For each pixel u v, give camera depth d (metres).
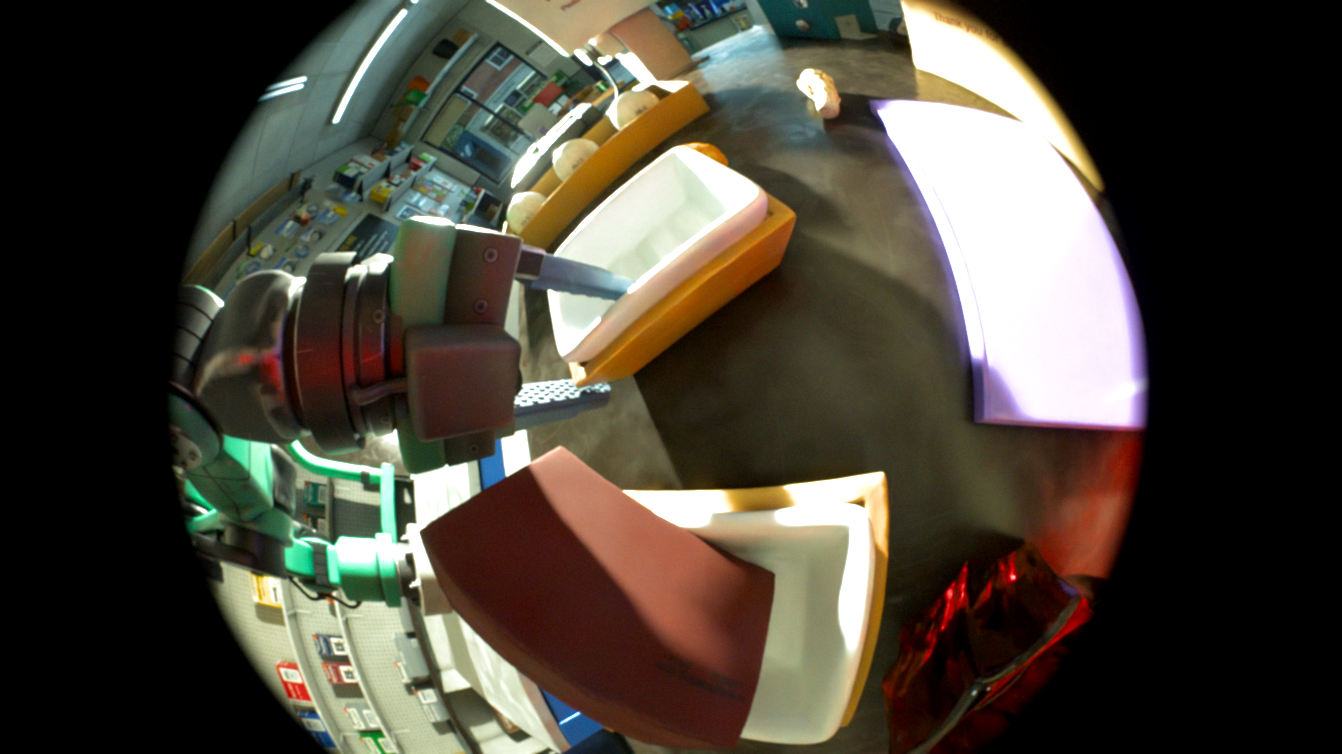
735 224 0.085
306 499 0.497
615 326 0.112
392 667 0.417
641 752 0.080
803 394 0.104
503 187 3.440
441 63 1.078
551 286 0.087
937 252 0.072
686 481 0.125
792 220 0.084
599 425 0.166
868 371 0.089
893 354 0.084
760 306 0.123
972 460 0.055
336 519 0.653
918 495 0.067
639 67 0.271
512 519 0.052
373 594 0.153
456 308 0.058
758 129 0.146
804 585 0.067
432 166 2.337
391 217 1.657
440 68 1.144
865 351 0.091
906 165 0.079
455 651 0.233
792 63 0.139
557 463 0.073
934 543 0.057
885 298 0.088
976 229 0.052
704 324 0.139
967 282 0.057
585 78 2.276
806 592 0.065
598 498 0.068
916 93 0.061
